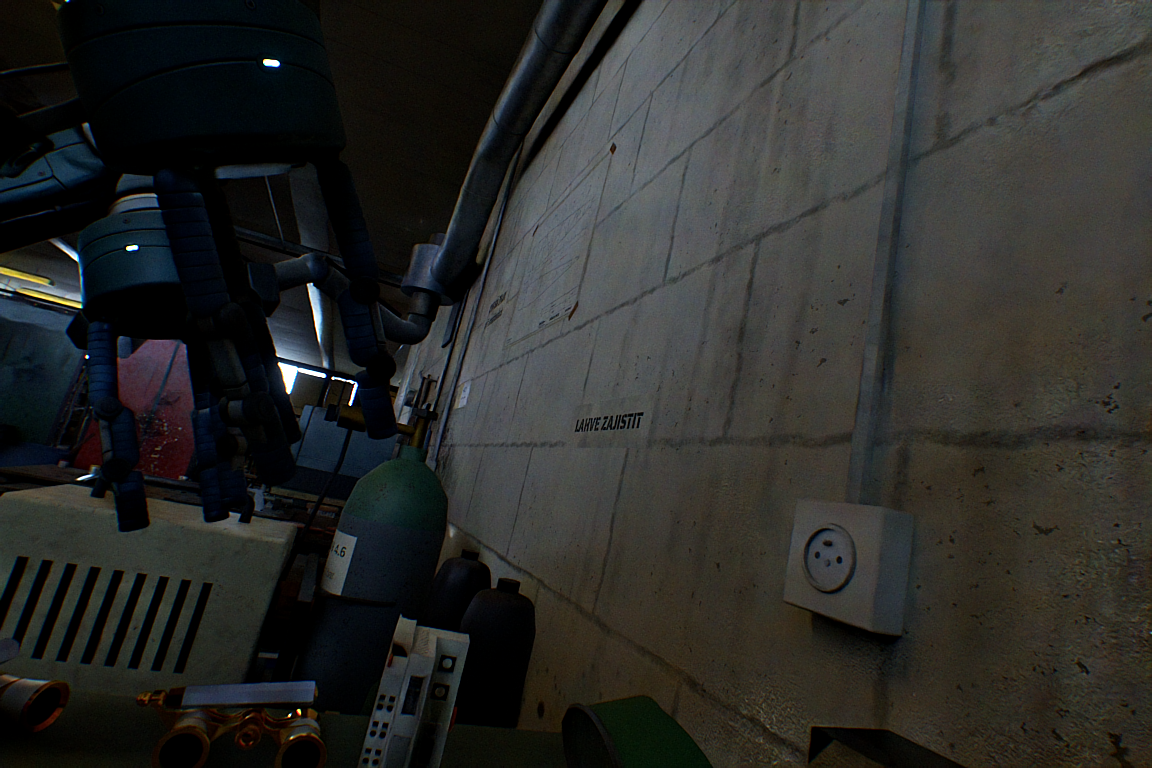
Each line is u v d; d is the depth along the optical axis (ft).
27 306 15.104
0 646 1.169
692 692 1.884
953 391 1.359
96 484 3.759
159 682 3.421
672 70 3.755
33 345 15.047
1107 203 1.171
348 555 3.998
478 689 2.243
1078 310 1.164
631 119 4.258
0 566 3.239
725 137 2.800
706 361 2.385
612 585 2.561
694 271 2.701
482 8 8.680
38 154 0.843
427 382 10.967
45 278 35.803
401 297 25.128
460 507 5.745
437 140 12.400
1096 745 0.948
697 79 3.328
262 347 1.048
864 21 2.066
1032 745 1.028
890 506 1.424
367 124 12.394
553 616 3.030
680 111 3.426
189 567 3.542
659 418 2.607
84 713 1.258
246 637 3.597
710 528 2.046
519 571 3.691
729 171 2.666
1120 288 1.107
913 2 1.769
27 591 3.266
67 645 3.295
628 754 1.210
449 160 13.124
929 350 1.449
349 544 4.020
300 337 40.202
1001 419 1.240
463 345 8.156
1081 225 1.204
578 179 5.182
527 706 3.005
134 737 1.210
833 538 1.425
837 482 1.594
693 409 2.371
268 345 1.057
